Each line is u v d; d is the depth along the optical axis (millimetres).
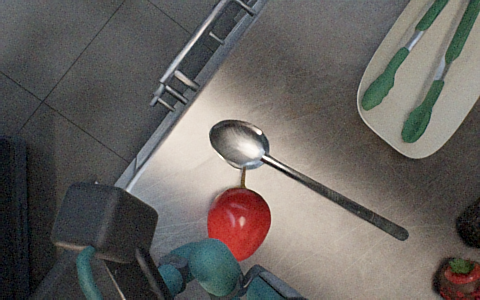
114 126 1242
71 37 1216
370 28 427
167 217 385
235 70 398
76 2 1218
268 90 404
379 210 429
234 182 398
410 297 437
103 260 124
